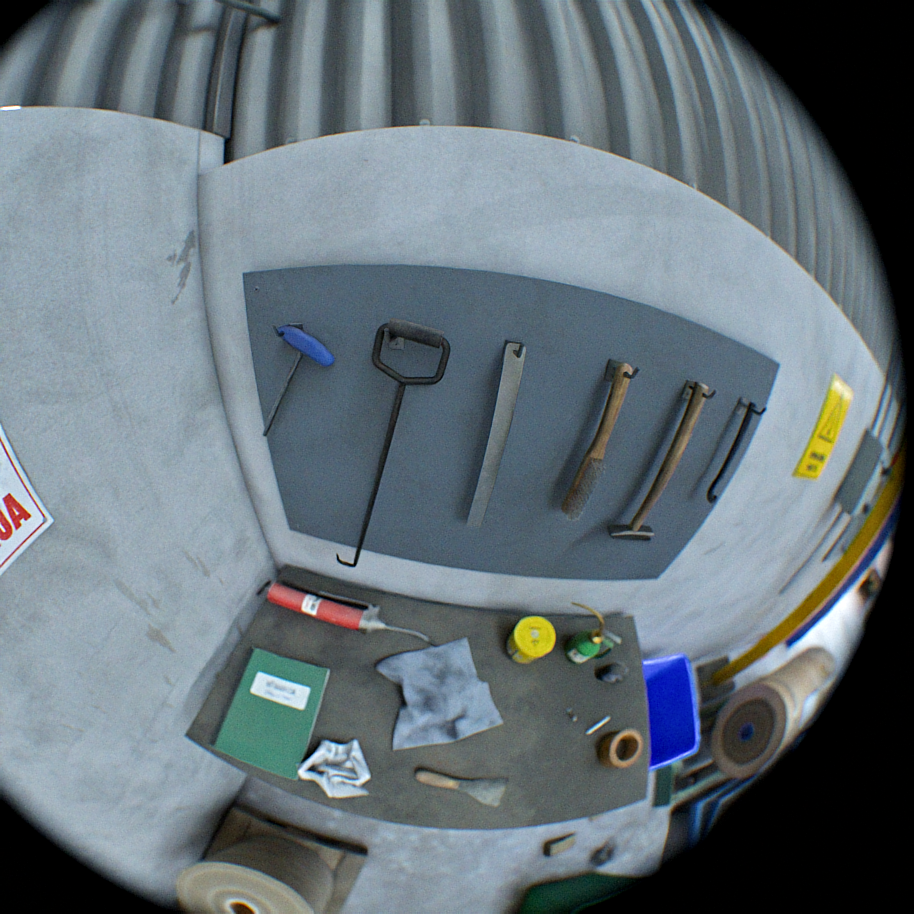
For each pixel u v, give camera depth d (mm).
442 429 463
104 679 248
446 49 230
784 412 220
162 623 423
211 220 410
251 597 755
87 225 220
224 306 488
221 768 467
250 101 331
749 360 227
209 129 345
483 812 214
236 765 304
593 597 596
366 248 383
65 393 257
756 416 250
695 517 381
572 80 192
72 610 237
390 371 405
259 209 385
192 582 524
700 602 505
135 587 373
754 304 197
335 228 378
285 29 231
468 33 197
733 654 552
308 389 496
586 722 347
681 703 394
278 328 413
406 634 648
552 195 275
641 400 340
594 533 474
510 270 345
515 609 690
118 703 253
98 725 184
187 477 515
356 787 285
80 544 278
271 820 400
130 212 278
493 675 525
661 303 284
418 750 377
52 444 242
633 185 221
